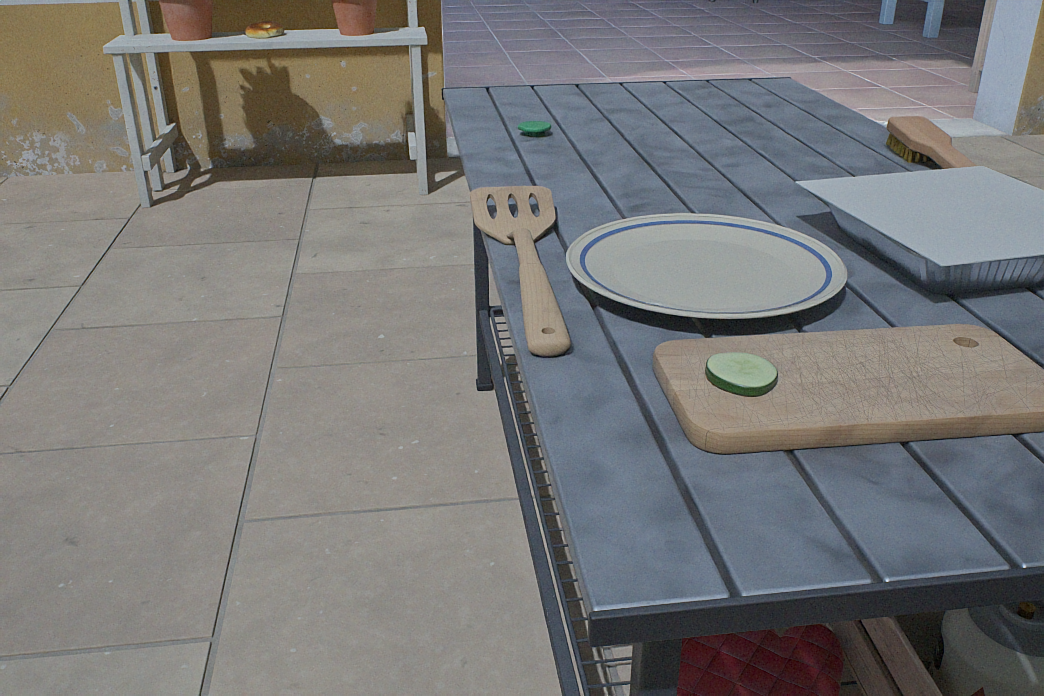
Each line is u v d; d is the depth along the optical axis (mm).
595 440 550
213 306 1937
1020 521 480
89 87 2707
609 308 716
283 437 1488
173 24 2351
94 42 2655
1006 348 618
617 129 1221
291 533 1272
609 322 694
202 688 1035
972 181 863
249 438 1486
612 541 467
